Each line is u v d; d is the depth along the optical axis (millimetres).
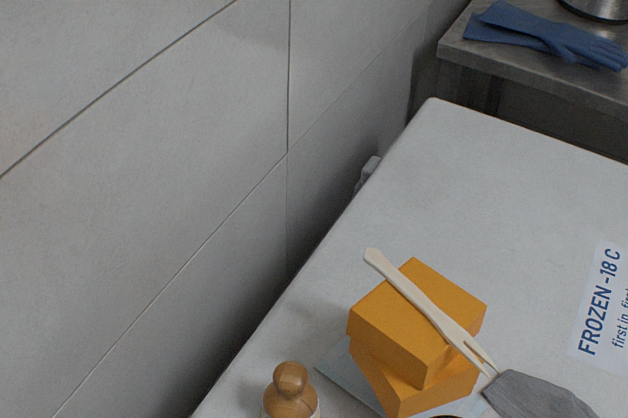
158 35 632
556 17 1494
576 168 1103
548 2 1553
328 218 1316
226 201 896
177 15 648
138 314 783
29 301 587
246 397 764
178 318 882
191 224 830
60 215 592
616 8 1460
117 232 688
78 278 650
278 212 1073
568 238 979
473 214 1007
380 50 1244
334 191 1291
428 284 715
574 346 834
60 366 665
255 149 921
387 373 683
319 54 999
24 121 508
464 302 699
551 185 1067
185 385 973
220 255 935
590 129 2063
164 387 911
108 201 655
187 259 852
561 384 791
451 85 1422
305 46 945
